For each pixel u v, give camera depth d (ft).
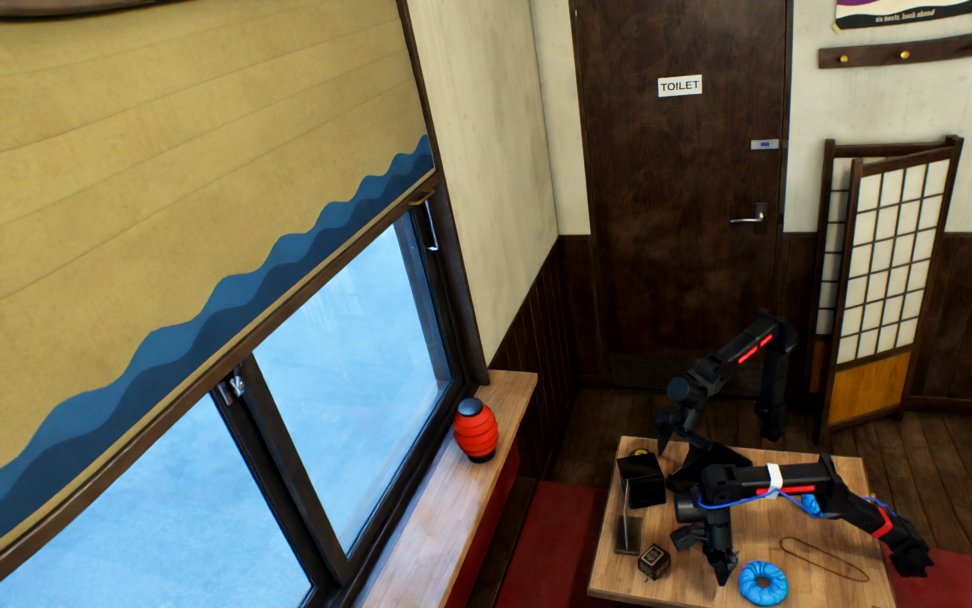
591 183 8.515
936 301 7.773
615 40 7.436
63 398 2.143
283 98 3.271
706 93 7.416
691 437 4.935
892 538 4.166
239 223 2.979
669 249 8.647
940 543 6.859
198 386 2.720
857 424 8.695
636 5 7.154
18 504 2.013
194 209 2.717
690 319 9.131
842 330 7.574
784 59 7.040
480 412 5.007
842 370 7.870
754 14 6.794
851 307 7.395
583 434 9.500
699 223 8.307
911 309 7.627
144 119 2.460
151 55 2.480
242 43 2.977
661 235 8.575
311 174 3.494
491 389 6.076
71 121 2.165
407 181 4.547
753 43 6.956
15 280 1.989
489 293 6.419
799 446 8.550
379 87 4.170
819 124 7.172
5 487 1.977
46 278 2.081
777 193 7.762
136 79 2.418
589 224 8.843
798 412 9.138
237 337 2.981
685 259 8.649
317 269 3.561
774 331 5.078
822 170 7.433
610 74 7.665
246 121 3.012
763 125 7.393
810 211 7.741
